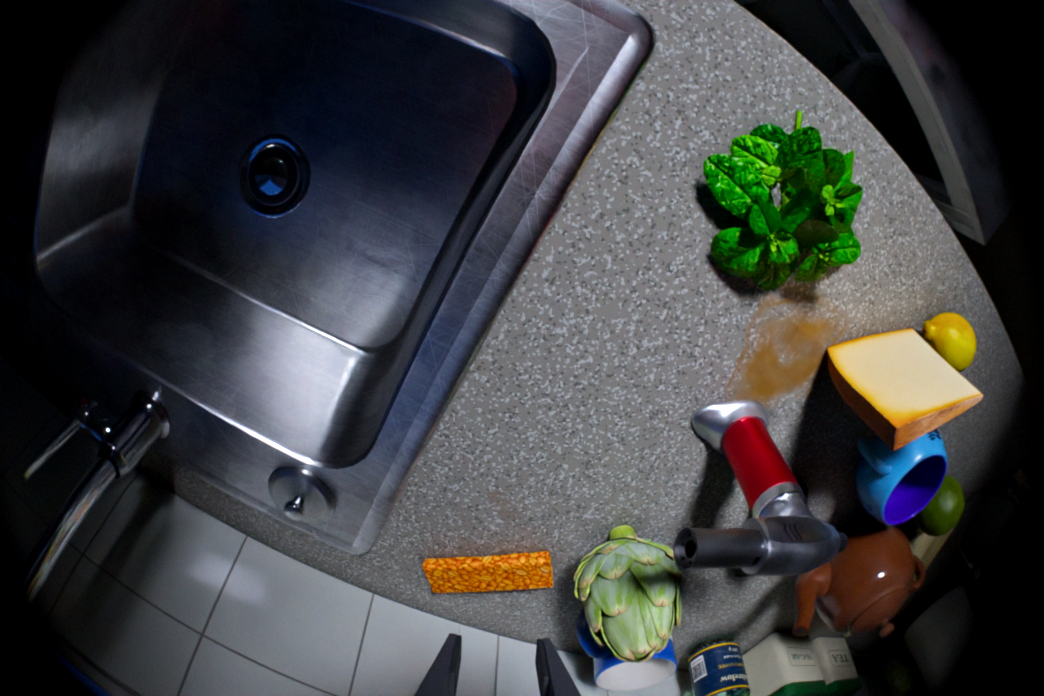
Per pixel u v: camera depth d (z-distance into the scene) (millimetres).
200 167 438
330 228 476
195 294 468
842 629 383
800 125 255
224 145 428
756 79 248
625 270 316
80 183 336
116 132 354
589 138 273
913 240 286
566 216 301
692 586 472
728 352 341
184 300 452
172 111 402
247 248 485
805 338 332
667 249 308
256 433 390
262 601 406
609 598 336
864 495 362
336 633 423
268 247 485
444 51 391
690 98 260
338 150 437
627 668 442
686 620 507
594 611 342
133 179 432
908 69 292
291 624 404
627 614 328
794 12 864
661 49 246
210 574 394
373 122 425
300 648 387
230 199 458
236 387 413
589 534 430
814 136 222
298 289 508
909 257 294
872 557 370
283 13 361
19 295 326
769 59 240
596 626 335
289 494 408
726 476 397
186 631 328
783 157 244
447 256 429
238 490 422
